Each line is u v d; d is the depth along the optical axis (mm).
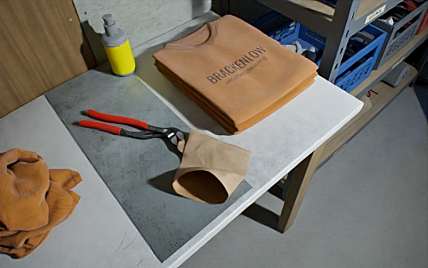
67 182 613
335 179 1498
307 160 894
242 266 1268
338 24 716
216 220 562
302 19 795
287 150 651
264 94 688
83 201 598
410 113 1735
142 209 580
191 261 1289
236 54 774
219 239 1341
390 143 1613
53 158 665
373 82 1176
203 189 599
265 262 1273
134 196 598
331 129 681
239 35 826
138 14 853
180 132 677
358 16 742
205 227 555
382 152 1581
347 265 1247
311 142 661
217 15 988
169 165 639
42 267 519
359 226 1347
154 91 783
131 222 567
